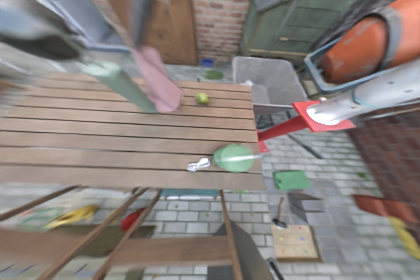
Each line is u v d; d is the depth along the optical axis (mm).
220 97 463
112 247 584
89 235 318
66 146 328
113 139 347
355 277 720
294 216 857
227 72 1684
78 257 524
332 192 957
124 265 257
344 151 1156
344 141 1215
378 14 408
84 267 508
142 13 158
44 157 310
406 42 393
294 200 852
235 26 1341
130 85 263
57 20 560
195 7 1186
